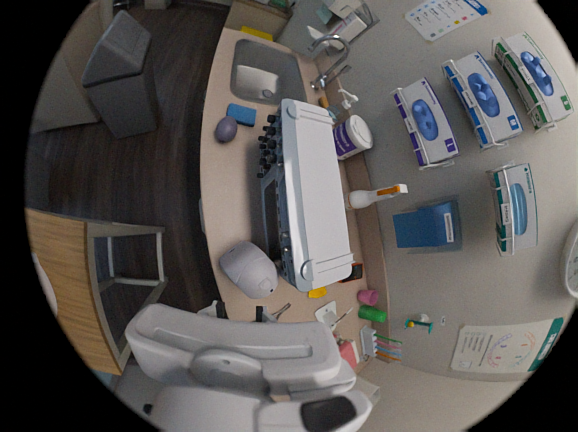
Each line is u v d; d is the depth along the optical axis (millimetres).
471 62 215
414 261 471
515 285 176
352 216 645
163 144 894
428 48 351
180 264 810
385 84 516
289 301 398
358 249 624
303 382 65
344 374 75
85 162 421
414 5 317
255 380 62
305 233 261
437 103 321
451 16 234
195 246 915
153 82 667
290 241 247
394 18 404
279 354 88
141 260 634
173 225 852
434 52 340
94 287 95
